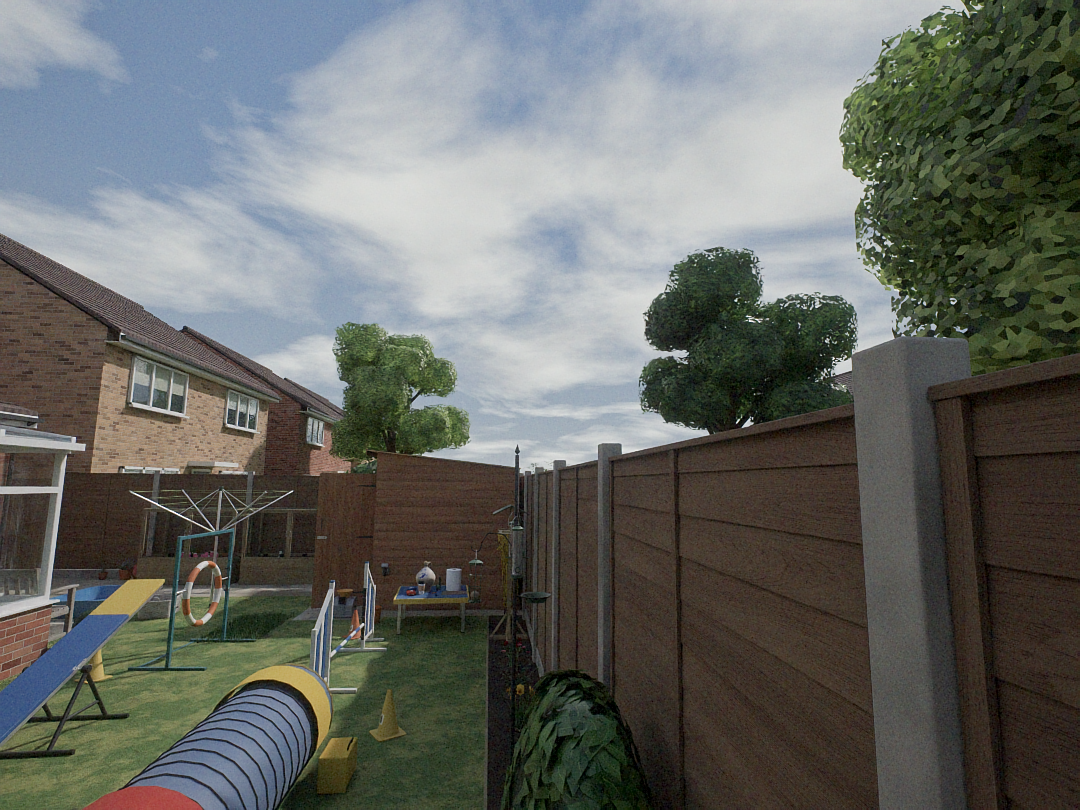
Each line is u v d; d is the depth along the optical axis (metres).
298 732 3.174
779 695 1.012
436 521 8.287
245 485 10.985
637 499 2.011
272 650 6.123
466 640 6.593
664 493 1.706
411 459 8.371
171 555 10.348
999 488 0.587
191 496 10.878
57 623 7.167
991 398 0.600
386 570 8.074
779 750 1.009
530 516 7.177
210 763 2.497
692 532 1.466
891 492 0.682
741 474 1.192
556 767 1.383
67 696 4.767
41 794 3.284
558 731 1.447
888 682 0.679
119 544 10.643
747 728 1.132
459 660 5.847
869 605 0.716
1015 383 0.552
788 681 0.986
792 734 0.972
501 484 8.449
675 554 1.557
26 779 3.446
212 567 6.182
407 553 8.188
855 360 0.755
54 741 3.787
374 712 4.504
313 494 11.097
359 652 6.085
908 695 0.647
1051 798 0.523
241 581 9.975
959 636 0.615
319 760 3.335
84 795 3.278
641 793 1.317
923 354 0.672
